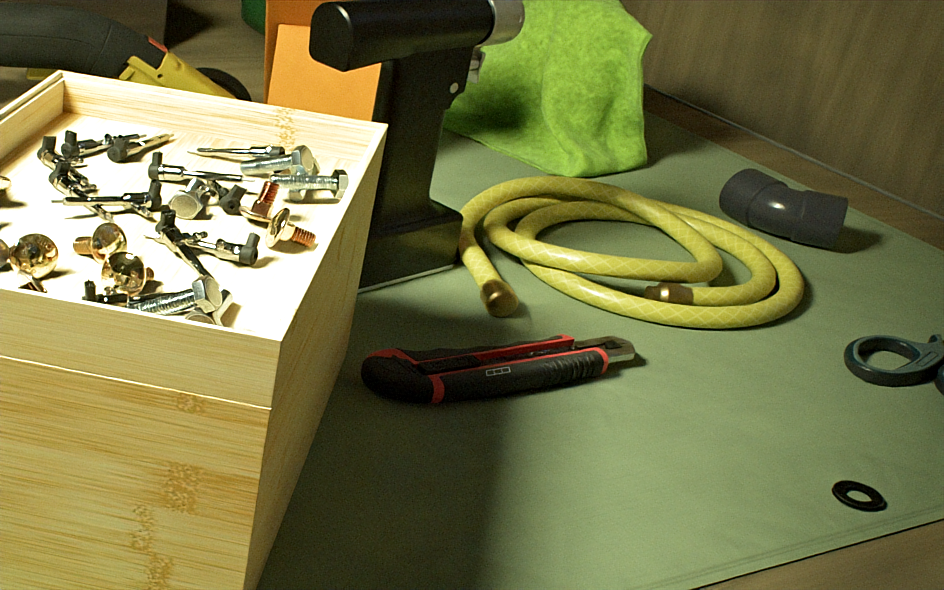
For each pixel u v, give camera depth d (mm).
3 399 471
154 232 559
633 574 573
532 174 1036
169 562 491
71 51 865
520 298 822
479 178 1014
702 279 837
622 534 600
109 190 596
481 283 808
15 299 450
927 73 1088
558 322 796
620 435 681
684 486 643
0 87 1092
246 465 463
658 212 932
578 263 820
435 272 841
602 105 1052
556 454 657
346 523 584
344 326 674
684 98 1329
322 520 584
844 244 971
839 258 944
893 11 1108
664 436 685
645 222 957
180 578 494
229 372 447
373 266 798
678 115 1237
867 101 1141
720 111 1290
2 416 475
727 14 1266
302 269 541
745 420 710
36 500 490
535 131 1106
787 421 715
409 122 773
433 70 765
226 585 491
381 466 630
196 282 465
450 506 605
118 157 626
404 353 703
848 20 1148
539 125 1104
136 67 881
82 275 514
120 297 481
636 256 905
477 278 816
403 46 732
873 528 627
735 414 715
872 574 595
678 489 640
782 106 1223
